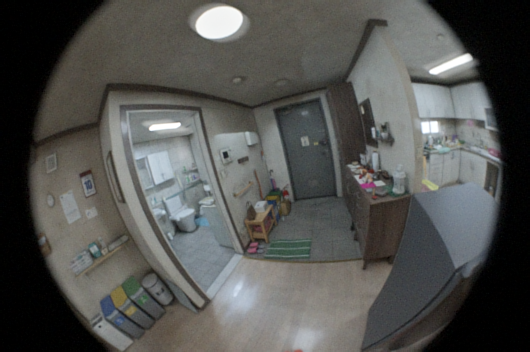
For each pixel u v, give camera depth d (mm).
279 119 2968
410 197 755
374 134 1283
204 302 1058
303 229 2185
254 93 2115
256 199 2582
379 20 384
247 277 1466
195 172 3929
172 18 332
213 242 2344
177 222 2867
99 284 437
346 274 1130
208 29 508
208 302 1098
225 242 2145
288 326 756
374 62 798
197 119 1519
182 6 278
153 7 181
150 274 1078
